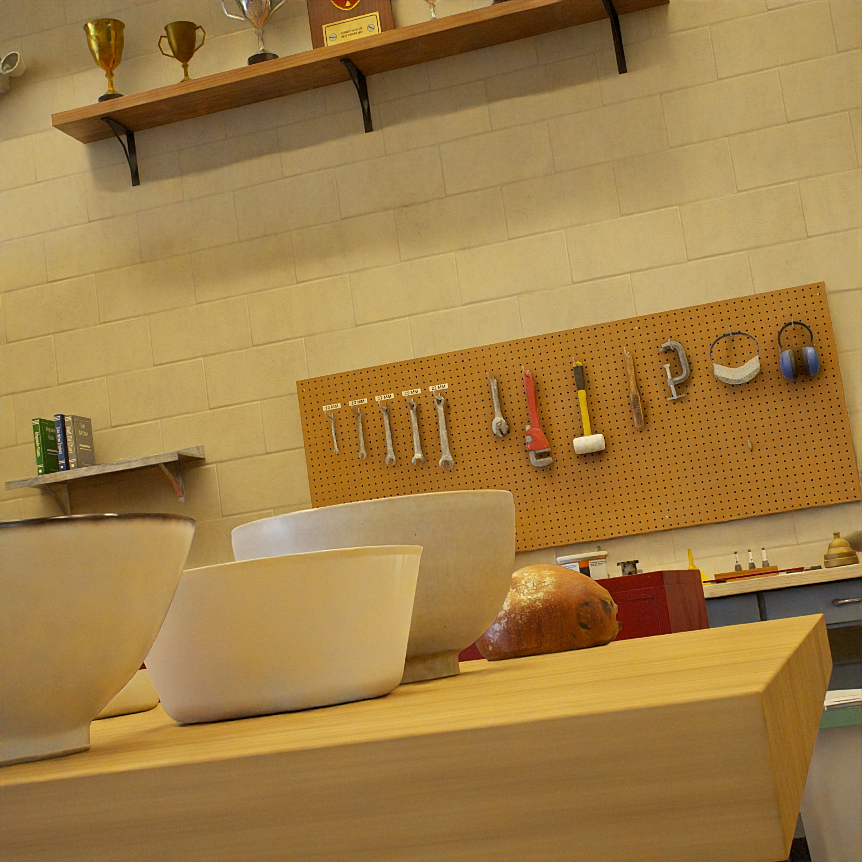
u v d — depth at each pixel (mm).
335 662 630
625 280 5253
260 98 5657
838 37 5130
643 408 5170
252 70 5443
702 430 5109
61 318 5837
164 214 5759
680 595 3163
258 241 5643
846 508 4981
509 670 790
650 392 5168
